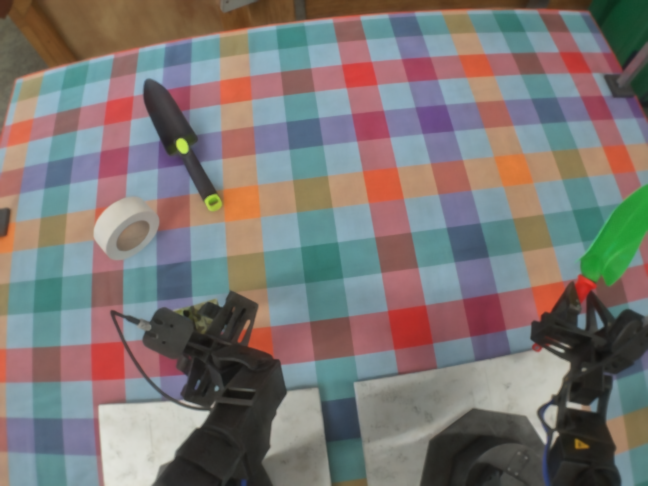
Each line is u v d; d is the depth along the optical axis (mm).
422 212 725
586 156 757
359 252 704
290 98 814
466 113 793
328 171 757
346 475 586
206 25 1339
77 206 749
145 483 569
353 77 828
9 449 596
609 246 541
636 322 387
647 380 608
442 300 673
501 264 690
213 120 802
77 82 855
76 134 806
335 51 853
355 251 705
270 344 657
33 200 758
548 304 663
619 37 1124
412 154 764
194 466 306
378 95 811
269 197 743
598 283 671
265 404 393
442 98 806
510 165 753
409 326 660
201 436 332
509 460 497
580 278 544
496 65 834
